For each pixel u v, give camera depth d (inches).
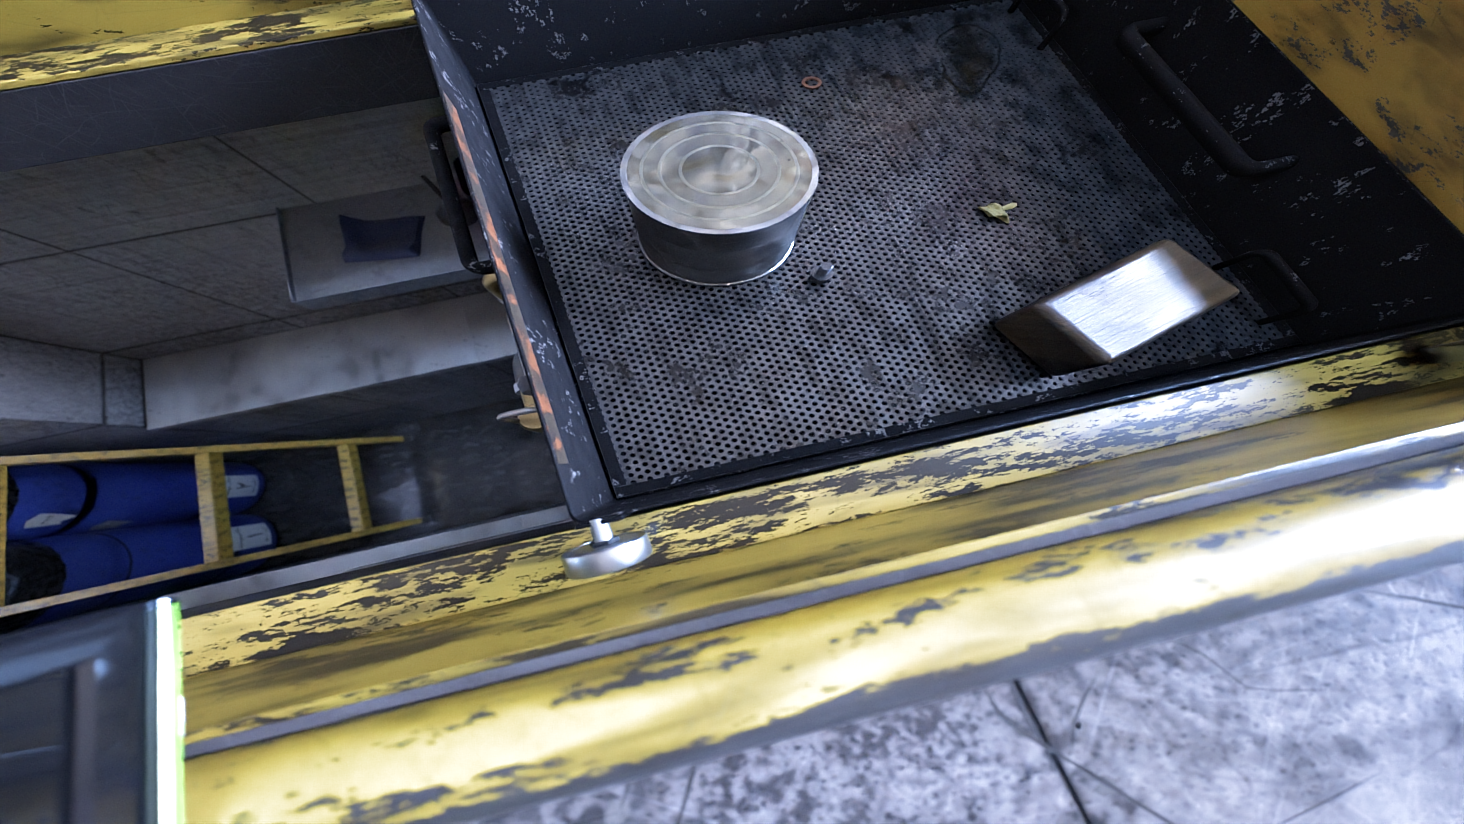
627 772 4.41
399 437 66.58
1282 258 12.09
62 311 36.68
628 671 5.09
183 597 41.19
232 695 6.82
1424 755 5.77
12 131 13.98
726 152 10.86
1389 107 10.34
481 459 67.10
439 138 13.42
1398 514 5.14
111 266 32.84
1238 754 5.77
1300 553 4.95
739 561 8.08
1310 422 8.98
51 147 14.73
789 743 5.82
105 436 45.52
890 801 5.65
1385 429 7.24
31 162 15.08
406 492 65.82
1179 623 4.73
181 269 34.82
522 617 7.57
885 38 16.02
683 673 4.90
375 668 6.56
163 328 42.44
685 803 5.64
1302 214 11.98
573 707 4.76
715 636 5.45
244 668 8.37
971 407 12.35
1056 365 11.95
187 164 26.04
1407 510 5.16
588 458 10.96
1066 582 5.09
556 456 8.61
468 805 4.31
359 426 64.97
